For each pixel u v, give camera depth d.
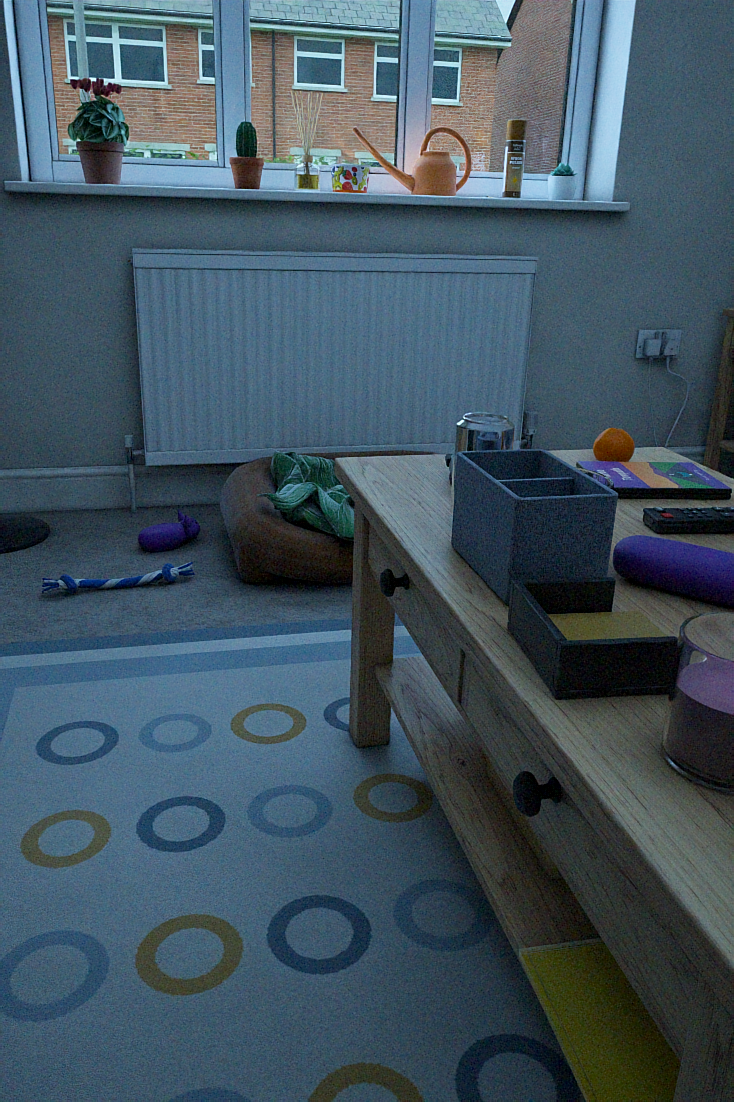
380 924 1.044
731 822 0.526
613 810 0.535
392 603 1.164
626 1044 0.723
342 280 2.352
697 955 0.452
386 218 2.408
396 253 2.420
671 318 2.703
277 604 1.913
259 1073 0.858
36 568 2.067
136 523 2.384
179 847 1.161
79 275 2.283
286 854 1.154
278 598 1.943
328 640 1.739
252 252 2.269
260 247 2.360
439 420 2.547
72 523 2.370
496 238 2.495
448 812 1.019
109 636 1.730
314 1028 0.908
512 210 2.478
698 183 2.573
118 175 2.268
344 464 1.264
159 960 0.985
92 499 2.479
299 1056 0.877
